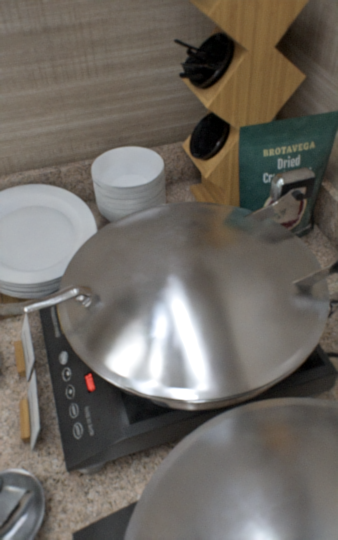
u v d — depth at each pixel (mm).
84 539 608
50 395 811
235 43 898
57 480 711
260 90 922
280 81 924
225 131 991
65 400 744
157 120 1115
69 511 681
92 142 1106
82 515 676
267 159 910
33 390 762
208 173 1014
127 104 1070
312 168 943
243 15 819
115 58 999
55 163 1115
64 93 1017
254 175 930
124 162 1095
